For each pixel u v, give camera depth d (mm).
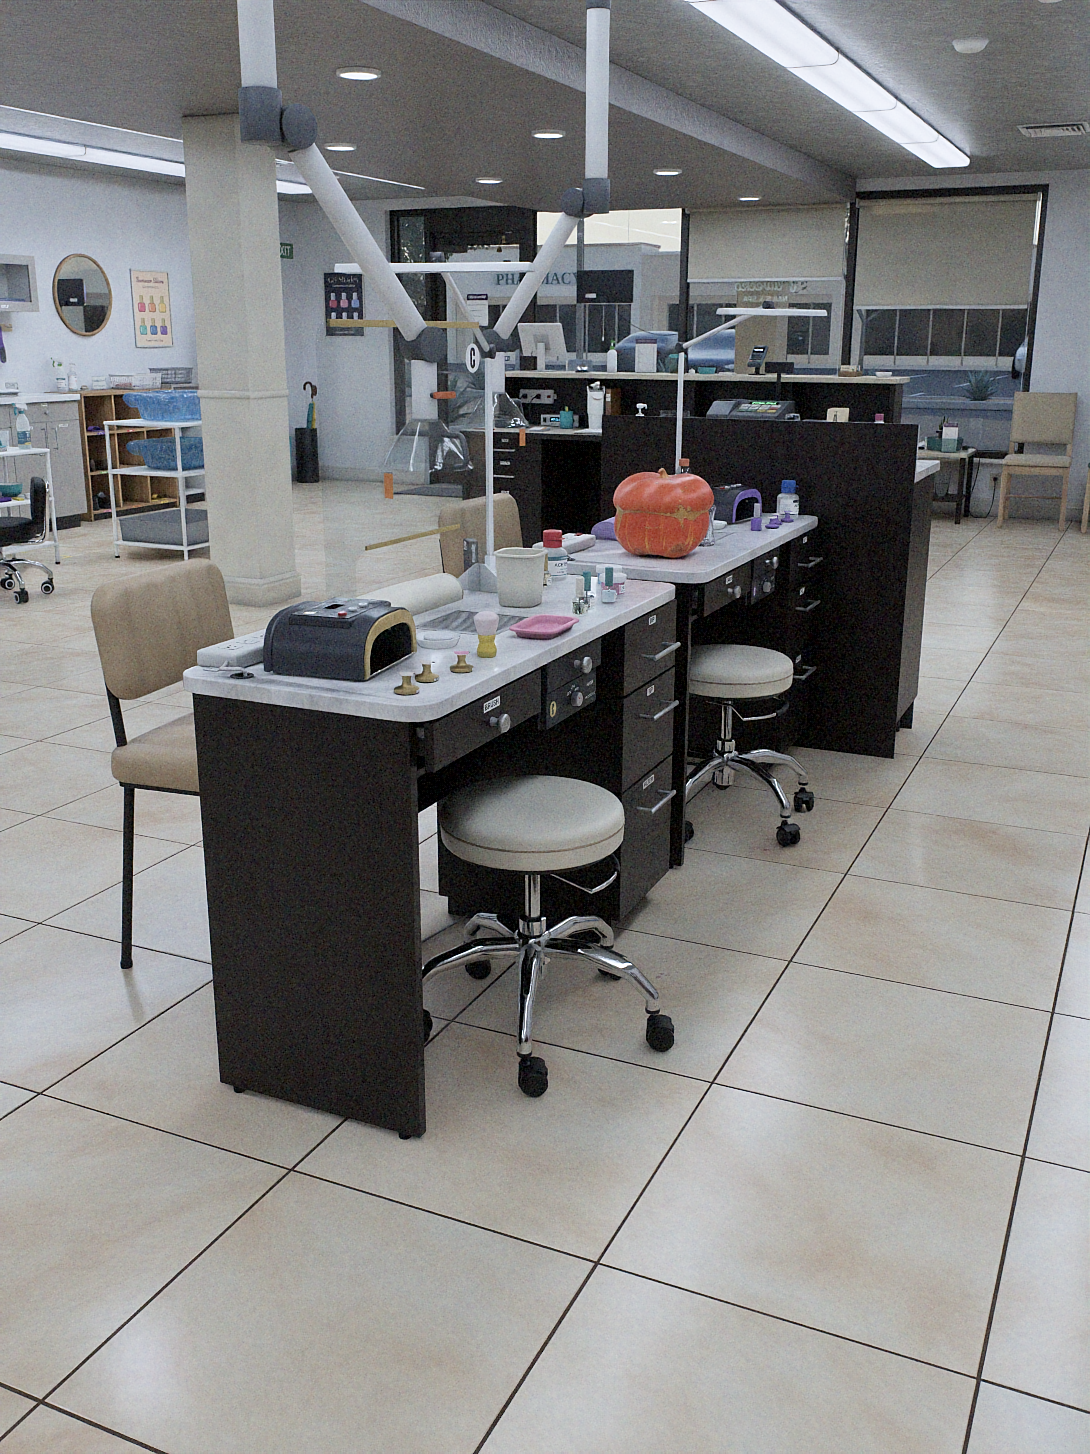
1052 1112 2323
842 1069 2456
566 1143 2228
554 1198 2086
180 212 10492
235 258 6180
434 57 4784
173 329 10571
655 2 4649
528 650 2360
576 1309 1849
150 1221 2028
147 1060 2477
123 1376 1727
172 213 10412
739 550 3470
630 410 8087
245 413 6365
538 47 5053
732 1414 1670
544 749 2874
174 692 5017
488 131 6519
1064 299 9467
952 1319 1833
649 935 3001
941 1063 2478
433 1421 1657
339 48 4640
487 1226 2020
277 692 2103
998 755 4302
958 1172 2155
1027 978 2807
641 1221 2033
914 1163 2178
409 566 7762
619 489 3340
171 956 2890
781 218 10196
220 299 6268
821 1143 2231
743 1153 2202
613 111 5921
